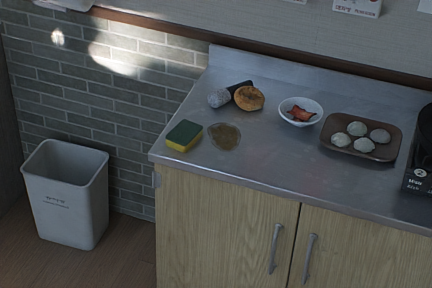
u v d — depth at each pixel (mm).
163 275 2112
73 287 2488
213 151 1801
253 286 1996
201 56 2169
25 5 2289
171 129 1865
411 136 1886
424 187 1451
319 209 1720
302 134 1873
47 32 2329
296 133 1875
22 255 2594
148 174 2589
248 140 1843
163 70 2256
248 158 1785
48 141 2568
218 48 2073
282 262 1889
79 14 2233
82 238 2572
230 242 1912
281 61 2026
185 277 2081
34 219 2738
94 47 2297
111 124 2492
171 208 1910
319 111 1905
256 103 1929
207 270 2024
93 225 2549
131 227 2726
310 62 2037
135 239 2678
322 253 1813
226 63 2097
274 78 2070
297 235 1804
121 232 2703
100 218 2605
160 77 2279
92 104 2463
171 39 2168
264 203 1774
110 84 2374
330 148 1803
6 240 2648
